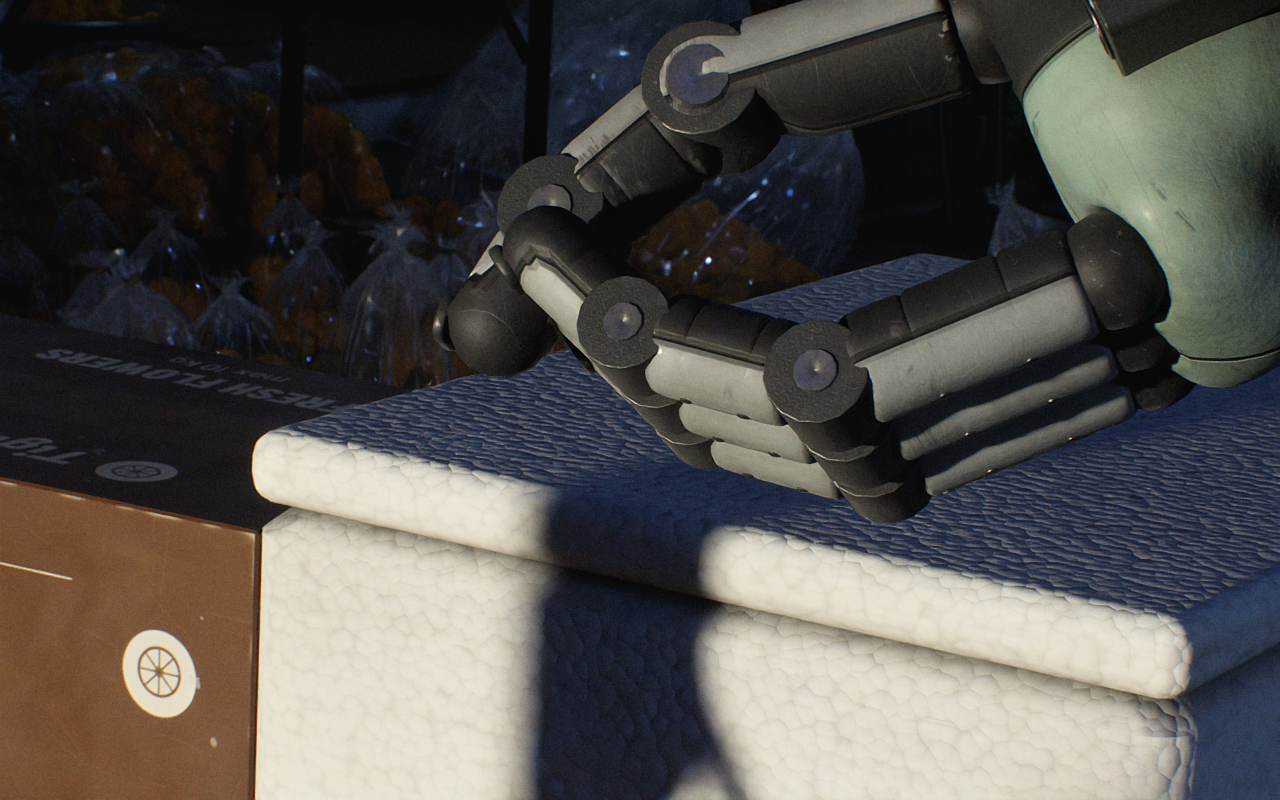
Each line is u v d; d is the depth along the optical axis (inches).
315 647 40.47
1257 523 38.70
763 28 25.76
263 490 40.56
